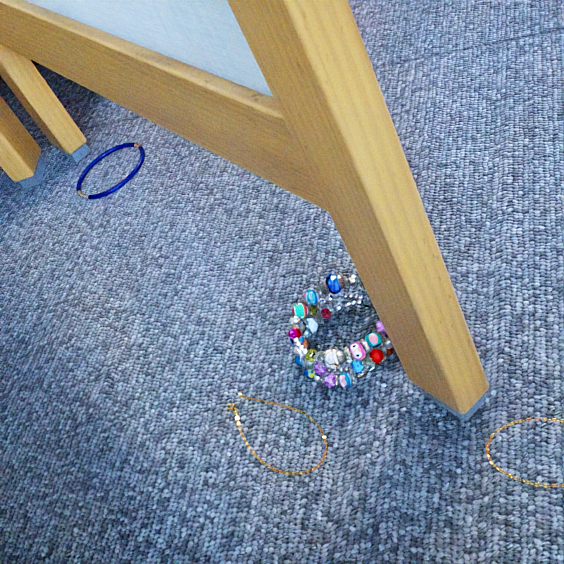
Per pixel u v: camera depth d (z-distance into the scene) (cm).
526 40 62.4
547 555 37.0
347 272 53.3
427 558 39.0
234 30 31.9
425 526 40.0
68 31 46.4
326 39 26.8
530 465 40.1
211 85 36.2
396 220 32.5
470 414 42.8
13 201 74.8
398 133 60.8
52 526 48.5
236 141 38.5
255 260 57.4
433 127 59.7
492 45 63.6
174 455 48.7
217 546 43.6
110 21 42.1
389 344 46.4
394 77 65.6
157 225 64.3
